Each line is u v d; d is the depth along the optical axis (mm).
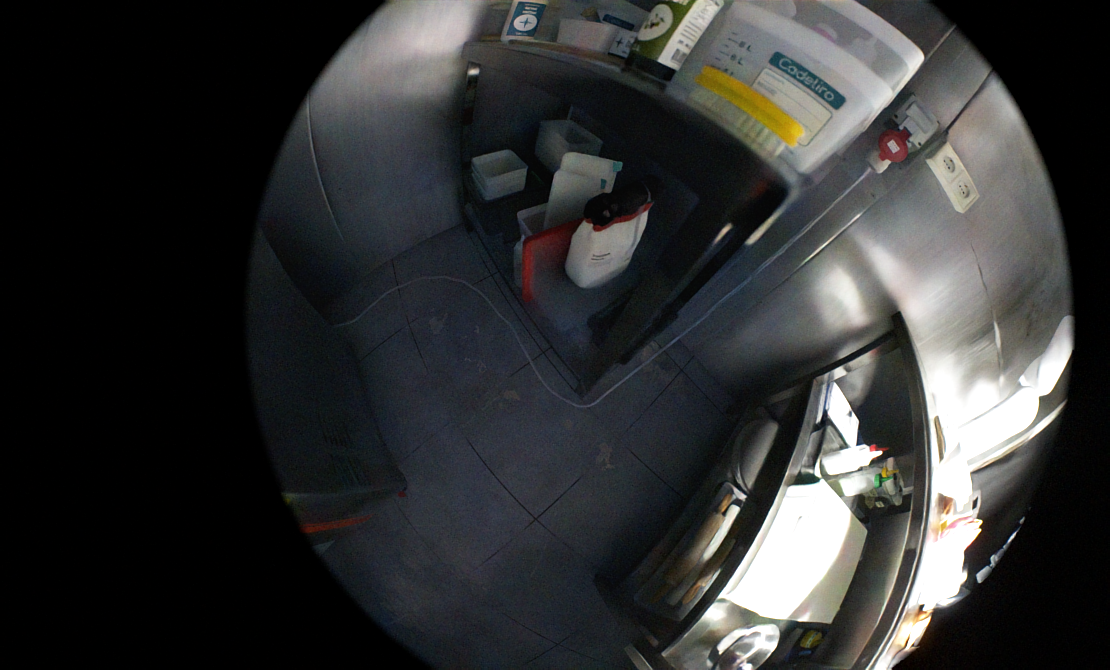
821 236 547
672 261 262
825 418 544
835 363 621
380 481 196
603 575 479
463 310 719
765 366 884
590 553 518
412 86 206
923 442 183
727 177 158
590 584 445
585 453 704
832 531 293
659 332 720
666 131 163
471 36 211
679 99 146
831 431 507
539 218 807
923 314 409
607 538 571
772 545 301
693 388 1022
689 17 149
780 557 261
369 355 428
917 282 397
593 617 358
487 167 631
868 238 457
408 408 464
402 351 524
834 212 491
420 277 655
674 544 510
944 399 398
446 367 603
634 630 209
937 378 412
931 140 196
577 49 211
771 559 269
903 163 293
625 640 313
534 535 481
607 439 762
